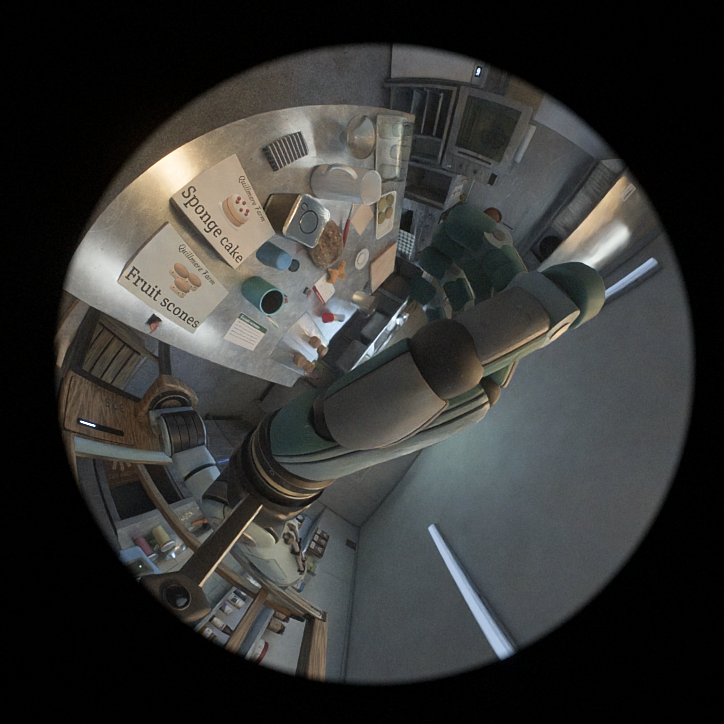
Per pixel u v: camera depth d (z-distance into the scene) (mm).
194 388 997
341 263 644
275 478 60
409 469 2234
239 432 1451
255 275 373
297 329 705
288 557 99
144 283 95
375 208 570
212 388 1202
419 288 95
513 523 485
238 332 431
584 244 461
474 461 1184
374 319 2325
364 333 2259
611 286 379
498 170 588
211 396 1224
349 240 605
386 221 700
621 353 318
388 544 1180
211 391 1203
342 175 251
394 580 693
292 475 63
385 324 2236
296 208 227
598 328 521
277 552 86
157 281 115
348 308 1010
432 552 745
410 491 1737
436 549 746
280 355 702
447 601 318
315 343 805
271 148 138
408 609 377
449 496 1127
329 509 2048
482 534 588
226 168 93
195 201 96
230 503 58
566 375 723
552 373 871
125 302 94
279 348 668
